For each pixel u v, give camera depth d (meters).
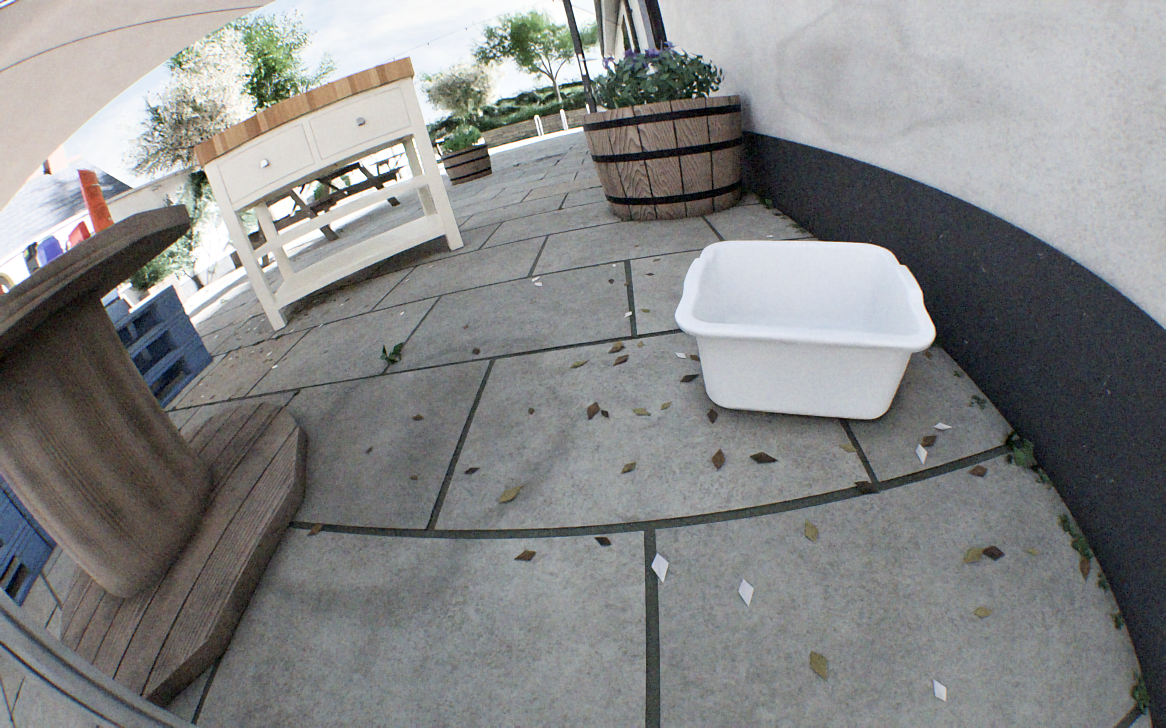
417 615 0.430
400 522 0.563
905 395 0.529
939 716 0.186
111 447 0.405
